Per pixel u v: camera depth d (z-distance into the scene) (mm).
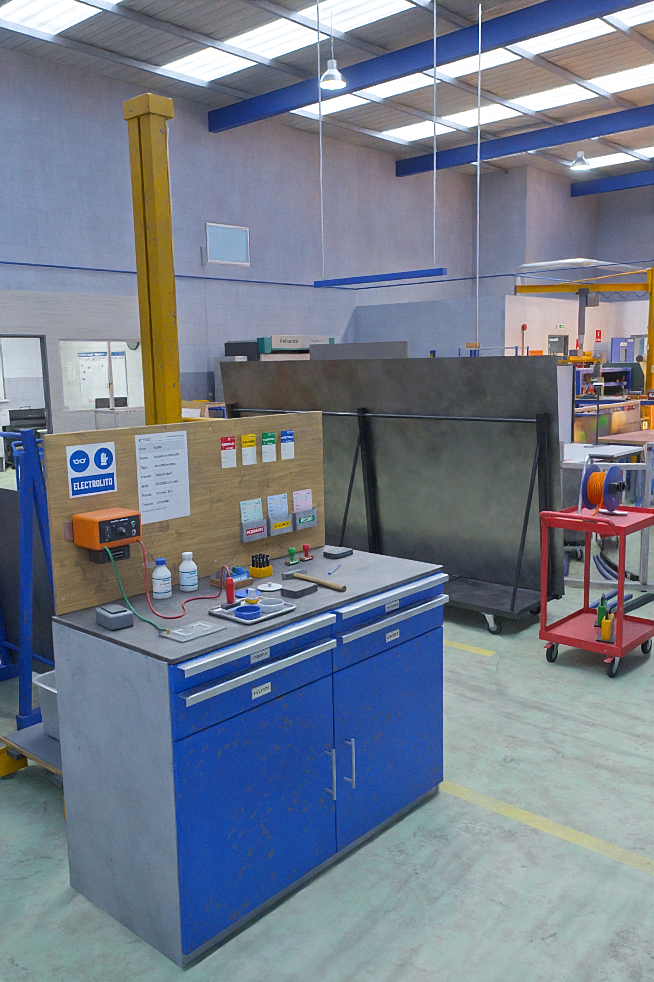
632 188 24786
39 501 3811
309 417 3346
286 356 16809
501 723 3850
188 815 2288
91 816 2582
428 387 5555
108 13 12157
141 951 2423
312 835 2686
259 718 2459
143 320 3471
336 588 2804
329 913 2565
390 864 2803
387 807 2981
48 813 3170
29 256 14019
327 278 19428
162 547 2862
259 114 15566
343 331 20005
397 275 10378
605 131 17347
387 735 2942
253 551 3182
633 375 16782
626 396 14179
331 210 19326
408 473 5848
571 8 11476
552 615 5419
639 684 4273
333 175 19272
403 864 2802
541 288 15990
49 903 2647
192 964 2366
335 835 2782
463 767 3447
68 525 2584
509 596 5293
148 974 2333
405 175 20850
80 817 2629
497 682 4330
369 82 13834
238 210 17269
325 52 13818
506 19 12114
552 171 23164
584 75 15279
